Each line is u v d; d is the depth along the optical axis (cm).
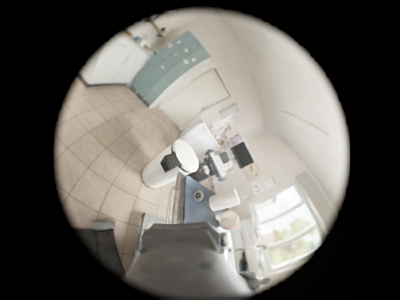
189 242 5.8
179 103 198.4
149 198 78.4
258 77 125.8
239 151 160.5
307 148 92.8
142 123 118.4
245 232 93.7
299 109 77.4
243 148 157.2
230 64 120.7
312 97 39.0
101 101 49.7
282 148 178.1
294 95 71.2
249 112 210.9
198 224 10.0
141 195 71.7
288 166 142.9
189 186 42.7
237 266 57.5
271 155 193.4
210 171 150.4
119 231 32.1
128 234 36.8
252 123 236.7
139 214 57.9
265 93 145.9
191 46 70.1
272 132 219.7
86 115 31.8
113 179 51.5
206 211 43.3
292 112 98.9
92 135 39.6
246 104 194.2
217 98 194.4
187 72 111.4
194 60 91.7
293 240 50.1
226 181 241.2
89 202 22.7
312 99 40.8
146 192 79.1
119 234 30.4
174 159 56.1
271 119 189.5
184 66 98.8
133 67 67.9
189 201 36.4
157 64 86.8
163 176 69.7
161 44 72.7
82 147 28.4
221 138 274.1
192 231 8.3
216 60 115.6
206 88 175.1
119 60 35.0
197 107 209.9
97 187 34.3
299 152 123.2
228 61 115.5
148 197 77.9
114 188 48.9
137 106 117.9
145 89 116.7
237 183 215.1
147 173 76.3
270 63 67.2
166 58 81.8
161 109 201.1
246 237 86.6
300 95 59.0
